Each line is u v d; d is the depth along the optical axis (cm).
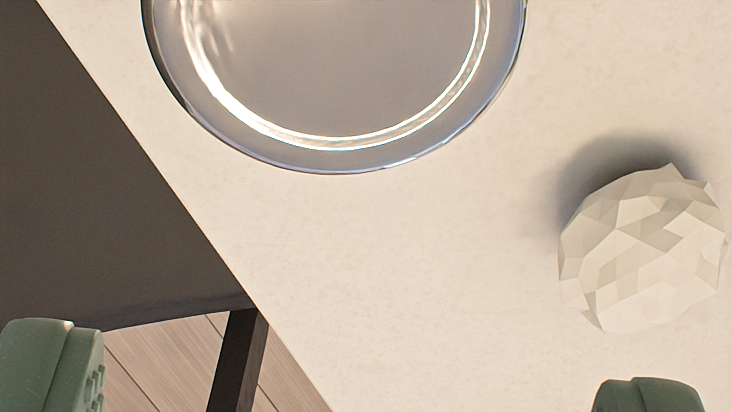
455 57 32.4
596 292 45.1
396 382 53.7
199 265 82.4
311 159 33.8
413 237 49.3
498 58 32.3
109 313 84.8
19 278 83.0
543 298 50.9
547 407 54.4
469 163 47.2
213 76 32.5
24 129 77.0
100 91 75.2
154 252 82.0
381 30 31.9
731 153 46.7
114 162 78.1
